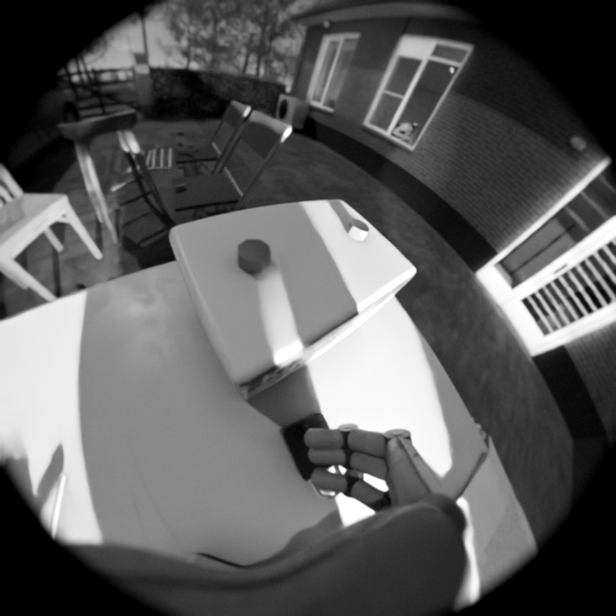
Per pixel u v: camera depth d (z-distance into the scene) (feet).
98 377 0.398
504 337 5.702
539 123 3.054
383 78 6.941
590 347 3.571
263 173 6.547
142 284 0.602
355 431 0.318
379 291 0.378
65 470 0.235
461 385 3.735
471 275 7.469
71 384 0.352
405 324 0.871
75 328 0.431
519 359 5.343
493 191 5.687
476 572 0.264
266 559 0.284
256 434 0.476
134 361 0.466
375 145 9.672
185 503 0.318
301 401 0.565
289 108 12.120
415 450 0.212
